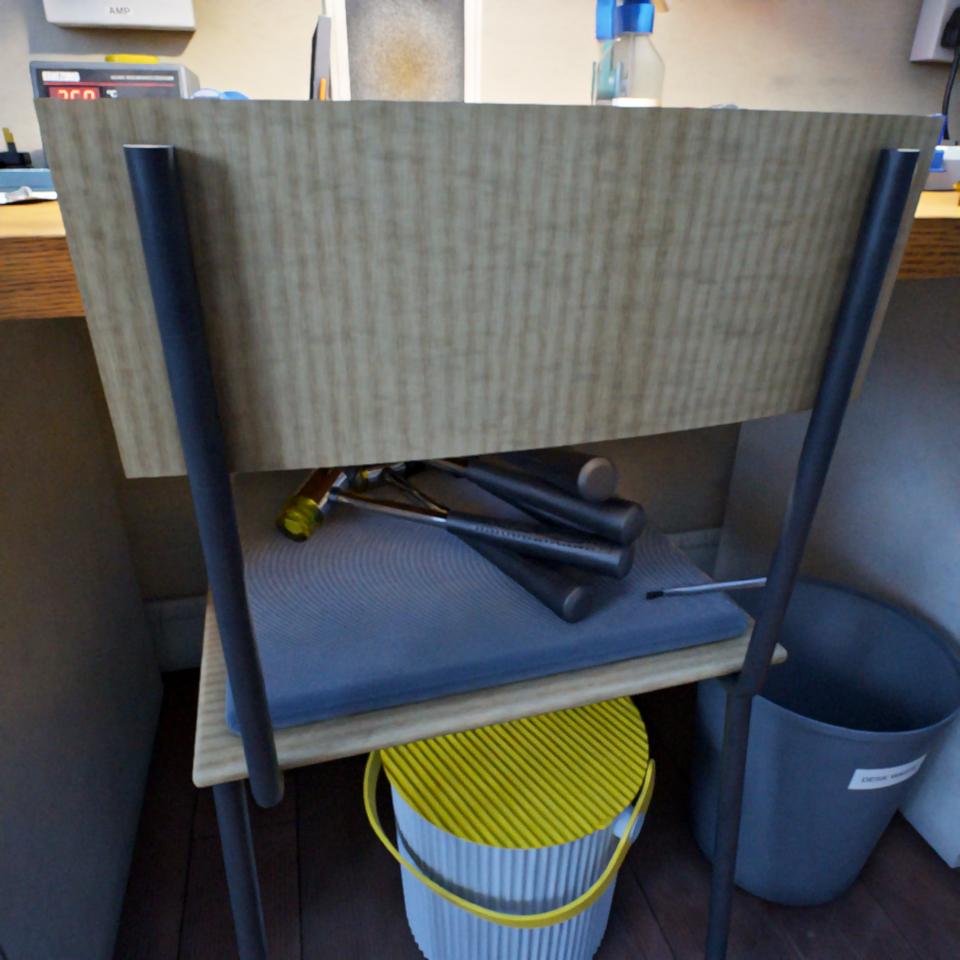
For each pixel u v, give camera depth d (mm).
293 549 590
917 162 326
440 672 458
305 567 566
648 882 820
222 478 304
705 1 920
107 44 785
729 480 1276
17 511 626
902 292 821
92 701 767
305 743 430
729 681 505
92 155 251
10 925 528
